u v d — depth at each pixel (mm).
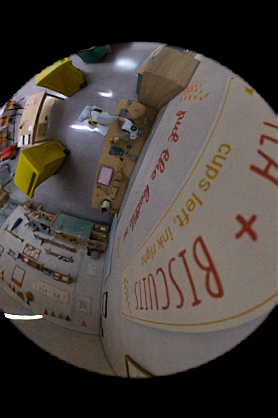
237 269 81
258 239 65
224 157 141
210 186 177
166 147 510
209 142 182
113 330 470
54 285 1702
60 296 1548
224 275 97
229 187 131
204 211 183
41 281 1536
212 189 171
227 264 101
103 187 1786
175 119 451
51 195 2747
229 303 61
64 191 2717
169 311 158
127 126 855
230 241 111
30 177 1089
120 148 1376
